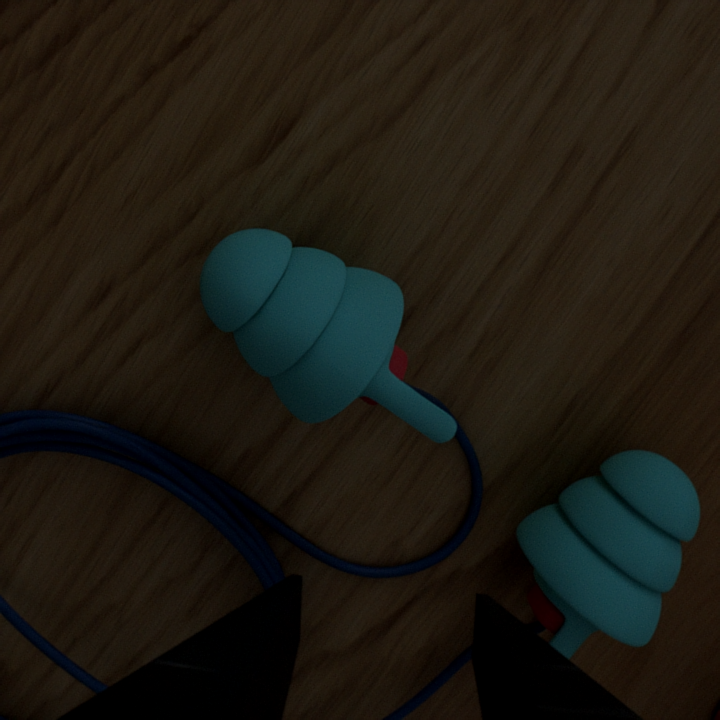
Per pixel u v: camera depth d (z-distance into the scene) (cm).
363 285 14.3
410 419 14.7
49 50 14.8
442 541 18.0
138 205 15.6
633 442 17.9
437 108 15.7
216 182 15.6
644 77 16.0
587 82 15.9
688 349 17.5
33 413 16.2
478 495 17.6
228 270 13.7
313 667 18.5
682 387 17.7
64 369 16.2
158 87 15.1
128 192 15.5
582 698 8.9
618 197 16.5
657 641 19.3
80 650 17.8
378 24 15.2
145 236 15.8
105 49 14.9
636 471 16.0
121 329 16.1
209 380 16.6
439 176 16.1
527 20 15.5
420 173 16.0
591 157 16.3
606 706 8.7
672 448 18.1
